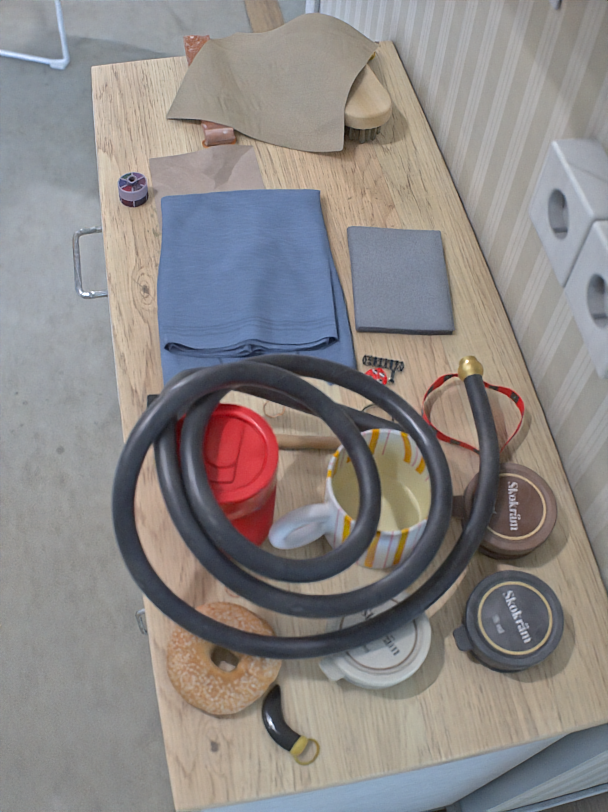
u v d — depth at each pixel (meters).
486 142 0.890
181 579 0.740
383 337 0.879
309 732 0.678
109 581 1.519
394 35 1.127
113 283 0.896
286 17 2.370
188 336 0.853
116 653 1.453
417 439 0.722
